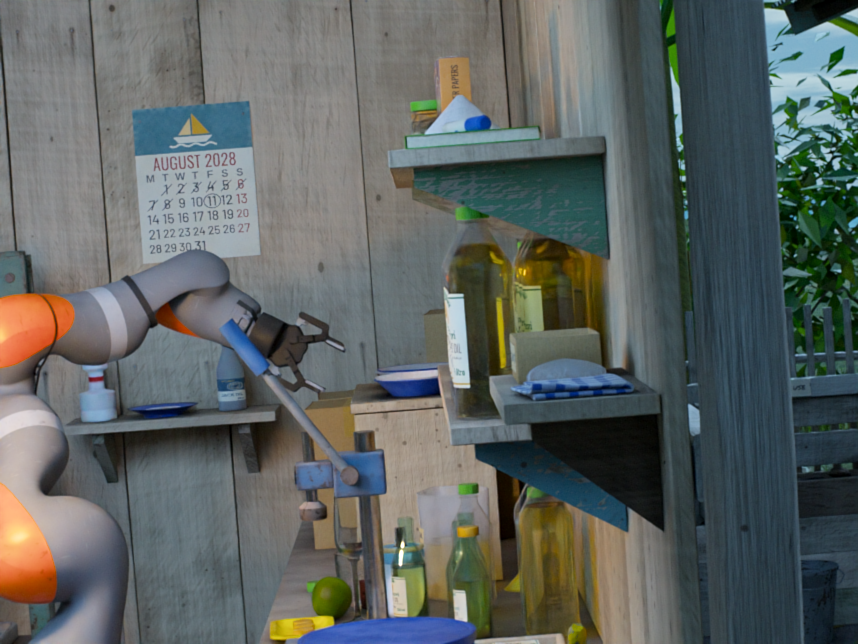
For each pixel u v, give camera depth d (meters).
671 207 2.286
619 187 2.621
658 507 2.392
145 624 5.159
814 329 14.950
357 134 5.107
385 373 4.329
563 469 2.833
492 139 2.759
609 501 2.836
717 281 2.229
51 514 3.510
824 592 7.609
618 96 2.549
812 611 7.601
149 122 5.098
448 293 2.962
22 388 3.786
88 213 5.114
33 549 3.477
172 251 5.113
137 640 5.161
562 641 3.320
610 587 3.197
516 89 4.753
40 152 5.107
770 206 2.234
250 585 5.156
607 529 3.181
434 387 4.103
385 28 5.096
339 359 5.132
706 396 2.251
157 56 5.097
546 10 3.635
